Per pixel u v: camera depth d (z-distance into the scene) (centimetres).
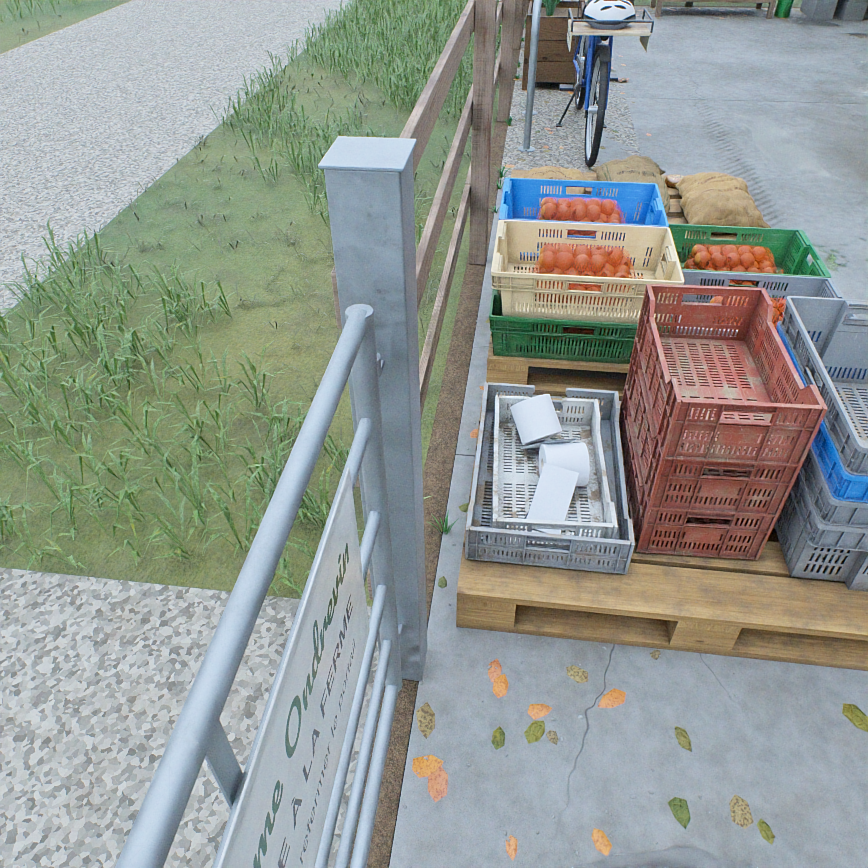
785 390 161.9
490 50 268.6
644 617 166.1
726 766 151.7
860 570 163.0
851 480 143.6
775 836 141.1
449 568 193.1
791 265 279.3
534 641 175.5
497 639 176.0
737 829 142.2
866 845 139.7
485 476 197.8
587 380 254.2
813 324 185.5
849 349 185.8
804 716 160.0
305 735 74.8
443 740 156.7
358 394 100.3
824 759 152.6
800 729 157.7
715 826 142.7
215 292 299.4
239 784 64.8
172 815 45.7
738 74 570.8
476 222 314.4
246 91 520.3
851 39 658.7
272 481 207.7
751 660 170.9
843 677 167.2
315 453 72.5
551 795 147.6
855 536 154.7
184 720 50.1
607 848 139.6
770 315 174.6
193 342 275.0
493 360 244.4
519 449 204.1
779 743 155.4
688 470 158.7
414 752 154.7
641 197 279.0
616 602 166.9
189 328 273.8
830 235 346.4
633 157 350.4
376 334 104.1
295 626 76.1
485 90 278.1
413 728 158.9
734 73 573.2
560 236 254.5
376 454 107.7
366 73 568.7
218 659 53.7
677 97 524.4
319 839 85.6
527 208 318.4
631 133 464.2
